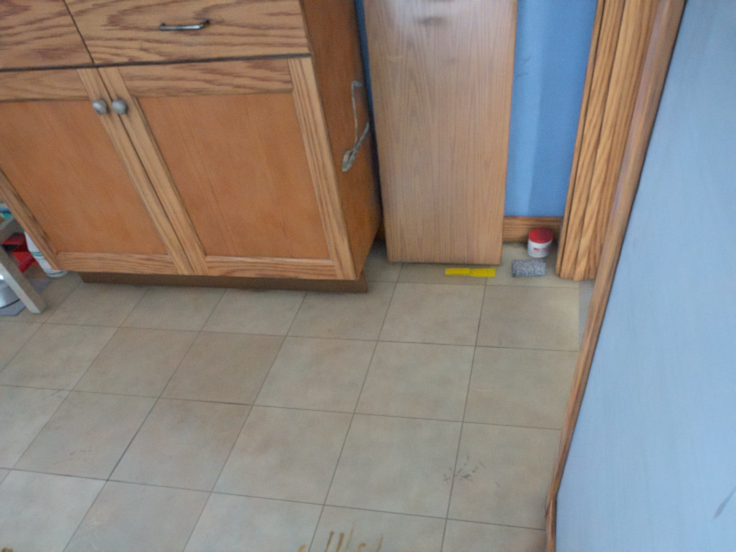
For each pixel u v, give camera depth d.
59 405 1.576
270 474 1.348
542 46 1.408
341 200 1.446
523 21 1.373
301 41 1.144
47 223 1.677
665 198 0.466
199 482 1.353
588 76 1.278
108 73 1.270
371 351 1.591
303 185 1.419
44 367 1.689
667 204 0.458
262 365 1.598
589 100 1.306
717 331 0.313
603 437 0.651
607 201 1.494
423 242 1.778
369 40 1.408
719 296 0.316
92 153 1.455
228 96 1.271
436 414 1.417
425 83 1.453
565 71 1.443
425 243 1.779
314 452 1.377
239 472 1.361
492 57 1.384
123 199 1.555
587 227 1.553
